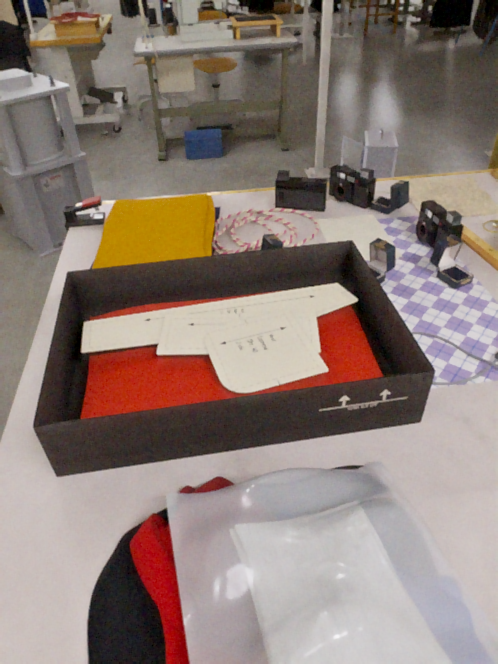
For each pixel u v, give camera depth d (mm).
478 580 582
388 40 7346
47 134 2688
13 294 2648
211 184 3641
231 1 11146
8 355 2276
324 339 853
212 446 717
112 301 970
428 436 742
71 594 585
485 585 577
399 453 721
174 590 532
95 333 844
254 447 734
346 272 1014
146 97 5450
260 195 1391
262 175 3735
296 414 701
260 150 4128
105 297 961
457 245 1031
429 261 1103
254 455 726
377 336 891
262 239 1066
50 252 2953
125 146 4305
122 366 816
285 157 3993
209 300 926
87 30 4072
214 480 678
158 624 551
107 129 4667
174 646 491
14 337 2373
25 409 809
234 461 719
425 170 3708
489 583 579
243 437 715
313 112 4855
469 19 6285
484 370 834
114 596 577
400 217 1264
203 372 785
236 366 770
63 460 686
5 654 539
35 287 2691
